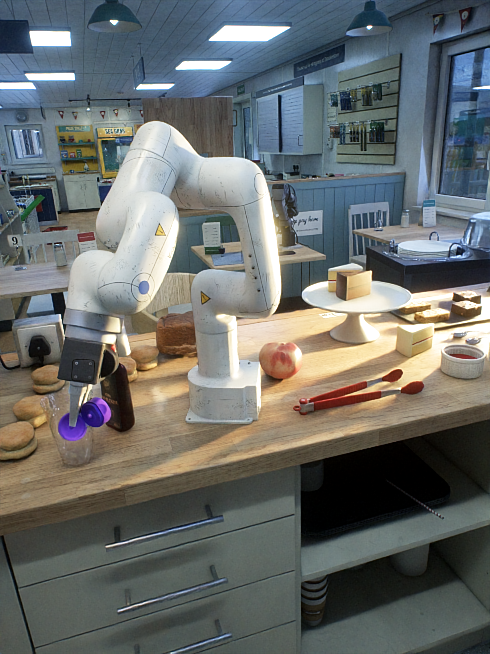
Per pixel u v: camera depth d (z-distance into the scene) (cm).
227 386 90.2
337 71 505.1
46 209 972.4
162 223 62.6
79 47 472.4
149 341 132.8
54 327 118.0
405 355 116.7
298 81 540.2
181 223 378.2
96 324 62.3
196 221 381.2
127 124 1169.3
